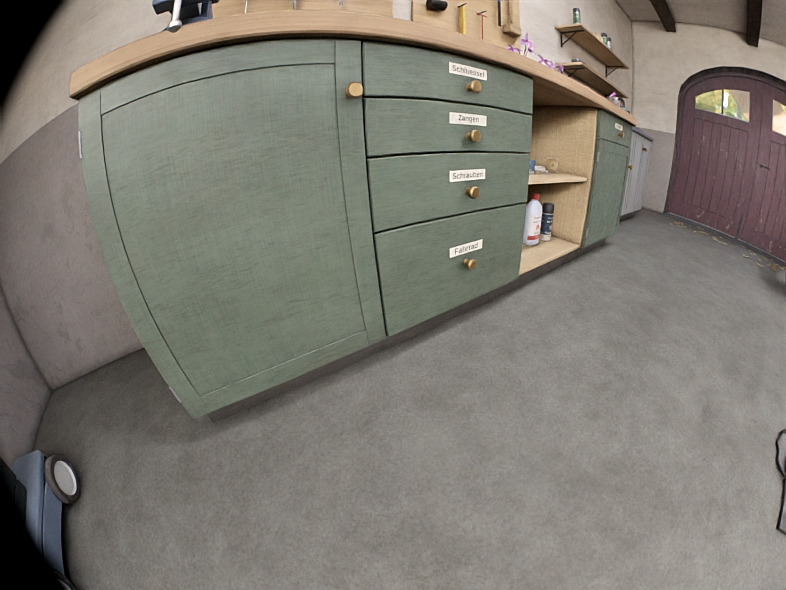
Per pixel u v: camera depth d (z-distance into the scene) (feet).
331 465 1.713
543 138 4.300
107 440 1.229
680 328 2.962
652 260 4.995
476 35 3.828
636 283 4.085
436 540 1.286
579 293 3.818
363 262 2.045
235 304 1.538
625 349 2.724
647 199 10.090
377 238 2.050
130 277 0.988
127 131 0.697
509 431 1.993
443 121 1.962
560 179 3.465
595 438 1.845
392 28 1.317
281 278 1.695
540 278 4.233
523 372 2.546
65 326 1.463
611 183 4.386
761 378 1.910
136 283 1.027
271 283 1.660
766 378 1.880
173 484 1.228
